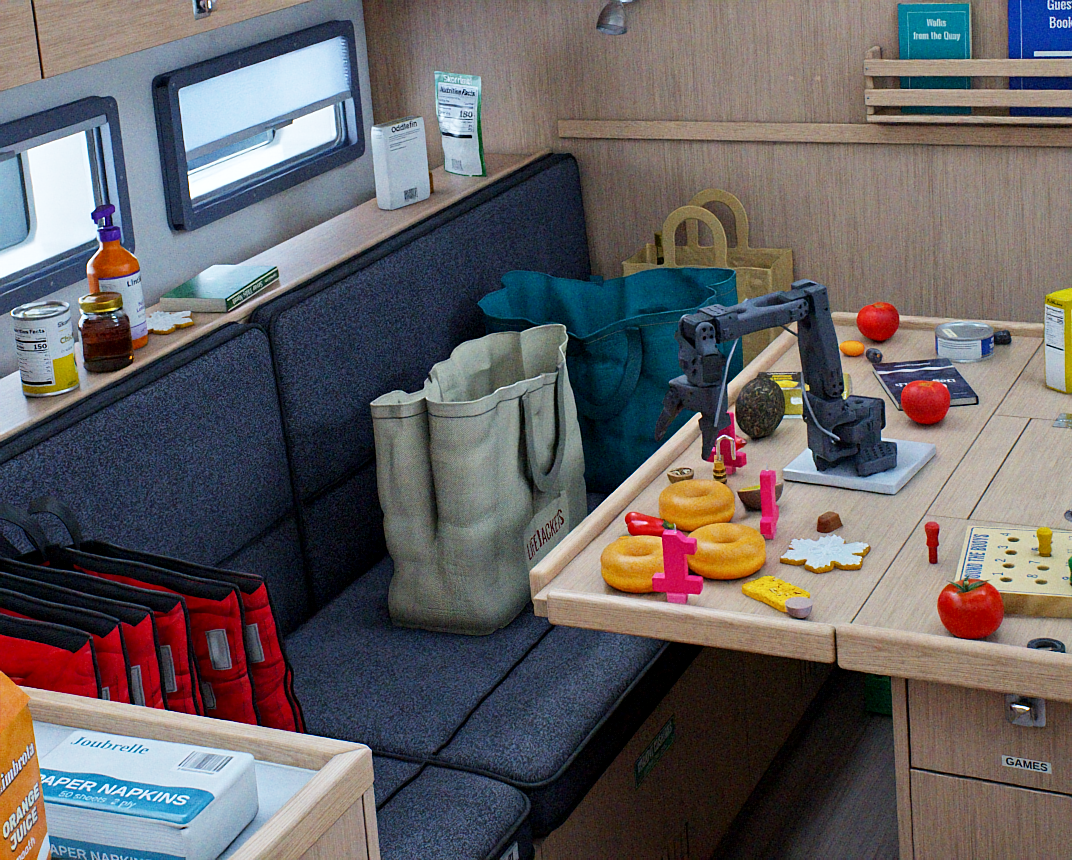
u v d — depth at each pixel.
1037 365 2.915
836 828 3.098
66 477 2.473
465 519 2.752
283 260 3.248
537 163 3.760
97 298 2.733
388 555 3.111
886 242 3.626
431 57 3.949
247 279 3.064
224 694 2.102
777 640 2.129
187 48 3.463
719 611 2.163
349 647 2.773
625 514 2.493
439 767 2.476
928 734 2.145
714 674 2.990
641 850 2.749
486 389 3.136
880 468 2.520
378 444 2.787
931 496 2.472
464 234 3.411
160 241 3.411
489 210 3.504
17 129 3.021
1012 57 3.403
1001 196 3.513
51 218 3.316
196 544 2.705
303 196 3.815
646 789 2.759
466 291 3.403
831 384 2.475
